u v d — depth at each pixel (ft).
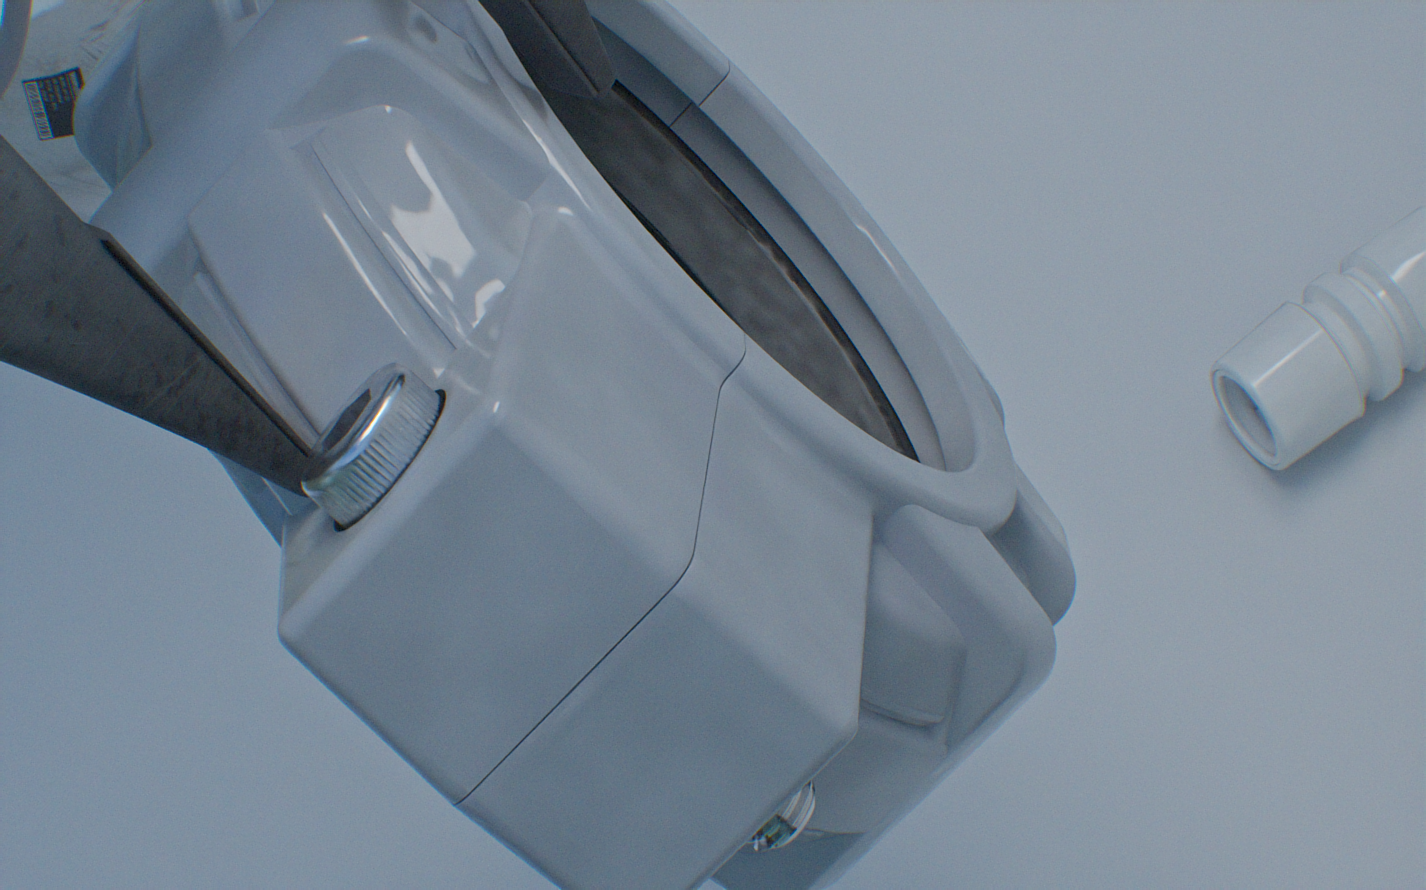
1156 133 2.683
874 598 1.441
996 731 2.469
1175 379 2.581
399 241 1.375
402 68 1.393
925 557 1.487
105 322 1.286
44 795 2.547
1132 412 2.573
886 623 1.448
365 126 1.396
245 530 2.628
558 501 1.278
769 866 1.555
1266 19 2.719
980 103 2.717
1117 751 2.449
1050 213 2.662
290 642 1.306
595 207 1.405
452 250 1.372
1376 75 2.681
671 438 1.348
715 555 1.312
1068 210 2.661
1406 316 2.473
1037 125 2.701
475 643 1.302
